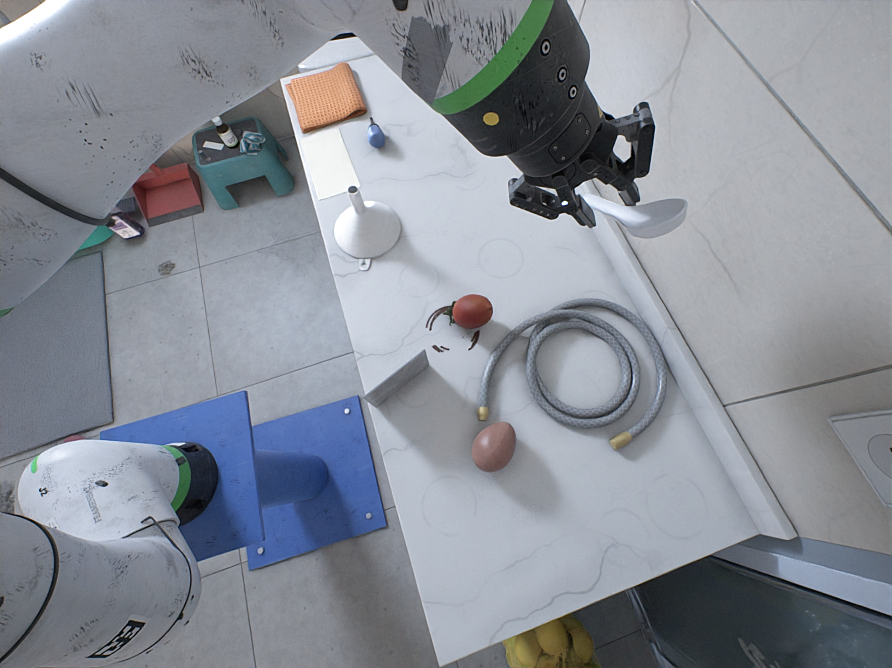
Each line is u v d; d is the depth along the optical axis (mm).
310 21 247
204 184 1834
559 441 592
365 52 884
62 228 254
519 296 675
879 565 412
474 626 515
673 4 435
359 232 677
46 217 242
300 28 265
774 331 444
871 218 324
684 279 555
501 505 564
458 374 630
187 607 498
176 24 229
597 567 536
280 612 1254
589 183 692
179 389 1505
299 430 1433
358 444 1413
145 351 1559
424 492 571
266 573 1291
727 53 395
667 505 560
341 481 1372
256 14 244
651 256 608
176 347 1563
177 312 1614
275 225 1752
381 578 1282
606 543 545
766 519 525
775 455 498
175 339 1574
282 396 1490
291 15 253
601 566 536
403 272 694
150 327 1594
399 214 735
